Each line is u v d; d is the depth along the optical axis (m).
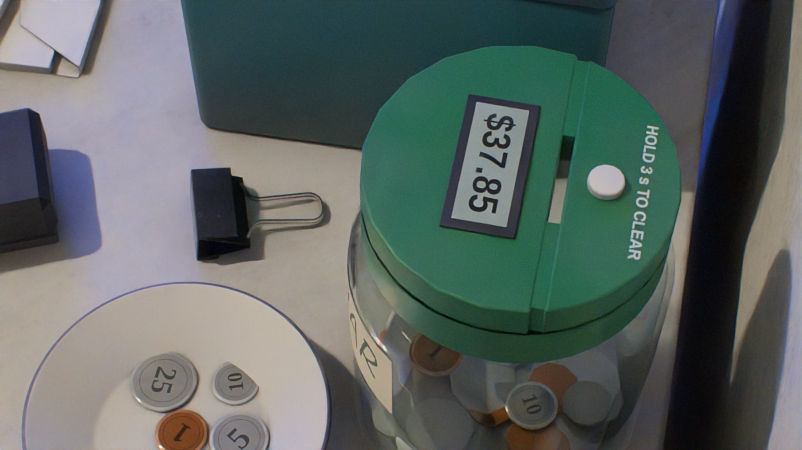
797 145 0.564
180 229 0.639
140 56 0.685
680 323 0.968
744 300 0.647
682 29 0.697
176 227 0.640
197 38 0.615
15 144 0.623
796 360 0.481
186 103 0.672
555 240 0.464
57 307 0.619
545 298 0.454
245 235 0.629
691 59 0.688
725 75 0.946
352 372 0.607
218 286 0.597
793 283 0.515
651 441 0.594
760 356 0.567
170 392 0.590
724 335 0.701
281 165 0.656
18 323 0.616
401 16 0.585
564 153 0.491
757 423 0.543
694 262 0.941
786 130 0.603
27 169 0.617
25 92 0.674
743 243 0.688
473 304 0.452
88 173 0.653
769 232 0.603
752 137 0.726
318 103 0.637
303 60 0.616
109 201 0.646
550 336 0.464
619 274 0.458
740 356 0.627
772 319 0.552
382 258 0.471
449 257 0.460
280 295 0.624
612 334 0.480
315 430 0.570
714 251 0.822
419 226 0.465
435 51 0.599
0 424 0.593
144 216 0.642
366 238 0.481
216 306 0.597
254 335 0.595
